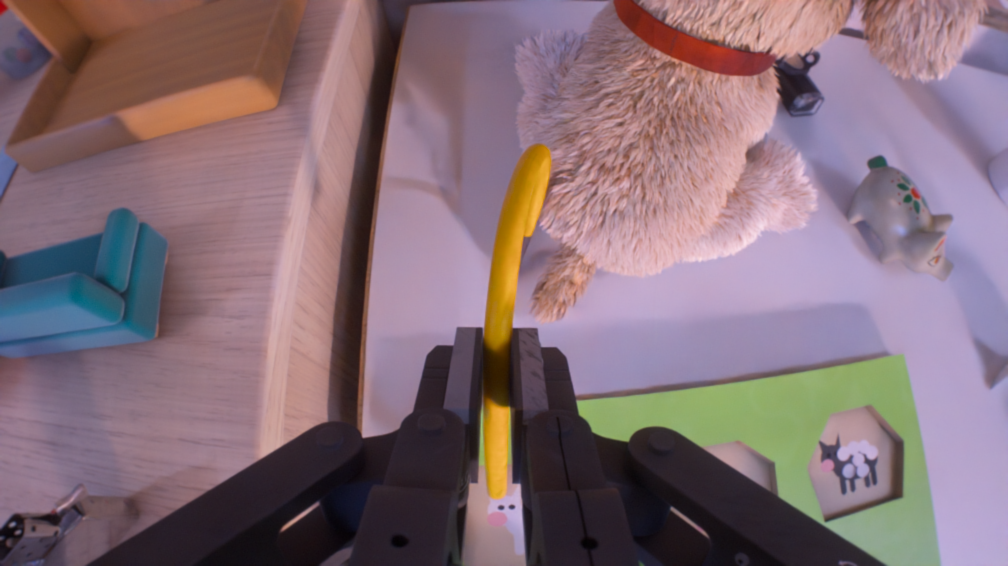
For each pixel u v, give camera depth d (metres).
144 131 0.209
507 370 0.122
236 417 0.162
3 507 0.139
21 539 0.094
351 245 0.309
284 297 0.189
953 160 0.314
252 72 0.197
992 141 0.328
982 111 0.344
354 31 0.295
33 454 0.150
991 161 0.309
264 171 0.205
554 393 0.105
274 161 0.207
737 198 0.227
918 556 0.191
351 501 0.079
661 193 0.204
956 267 0.273
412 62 0.338
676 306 0.264
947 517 0.207
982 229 0.287
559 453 0.080
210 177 0.205
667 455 0.079
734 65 0.164
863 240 0.281
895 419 0.223
